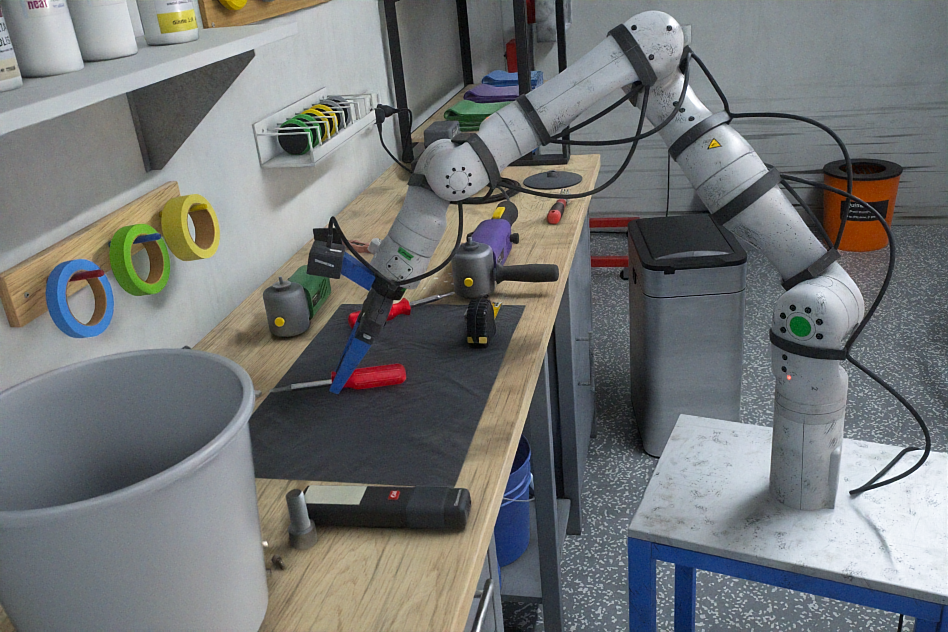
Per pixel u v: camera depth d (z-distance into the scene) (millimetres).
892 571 1094
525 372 1288
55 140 1178
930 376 2896
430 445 1127
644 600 1259
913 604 1076
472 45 3581
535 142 1165
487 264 1527
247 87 1704
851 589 1105
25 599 704
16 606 717
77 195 1222
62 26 966
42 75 967
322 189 2070
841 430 1179
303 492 1010
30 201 1133
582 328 2324
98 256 1240
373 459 1109
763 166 1142
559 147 4381
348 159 2233
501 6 4146
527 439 2265
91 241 1225
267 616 870
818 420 1154
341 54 2181
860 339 3176
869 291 3544
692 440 1400
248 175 1711
